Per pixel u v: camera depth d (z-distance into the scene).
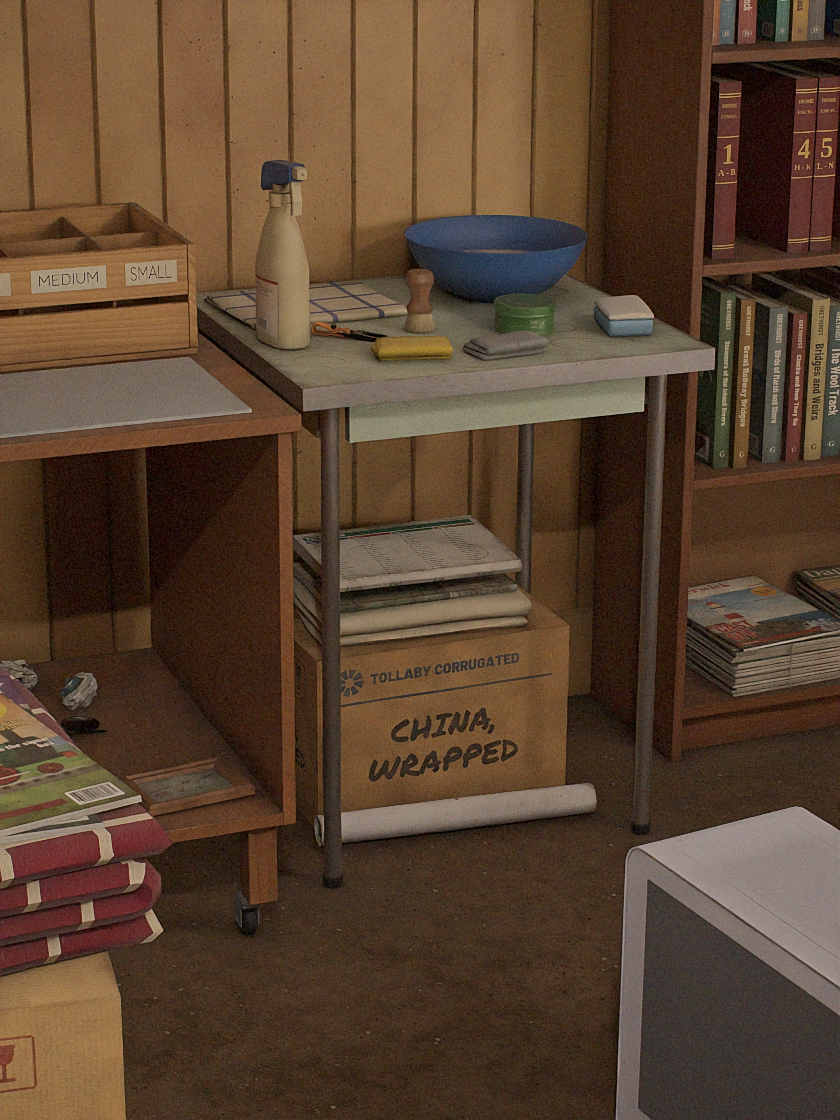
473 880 3.499
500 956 3.291
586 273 3.918
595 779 3.824
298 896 3.450
